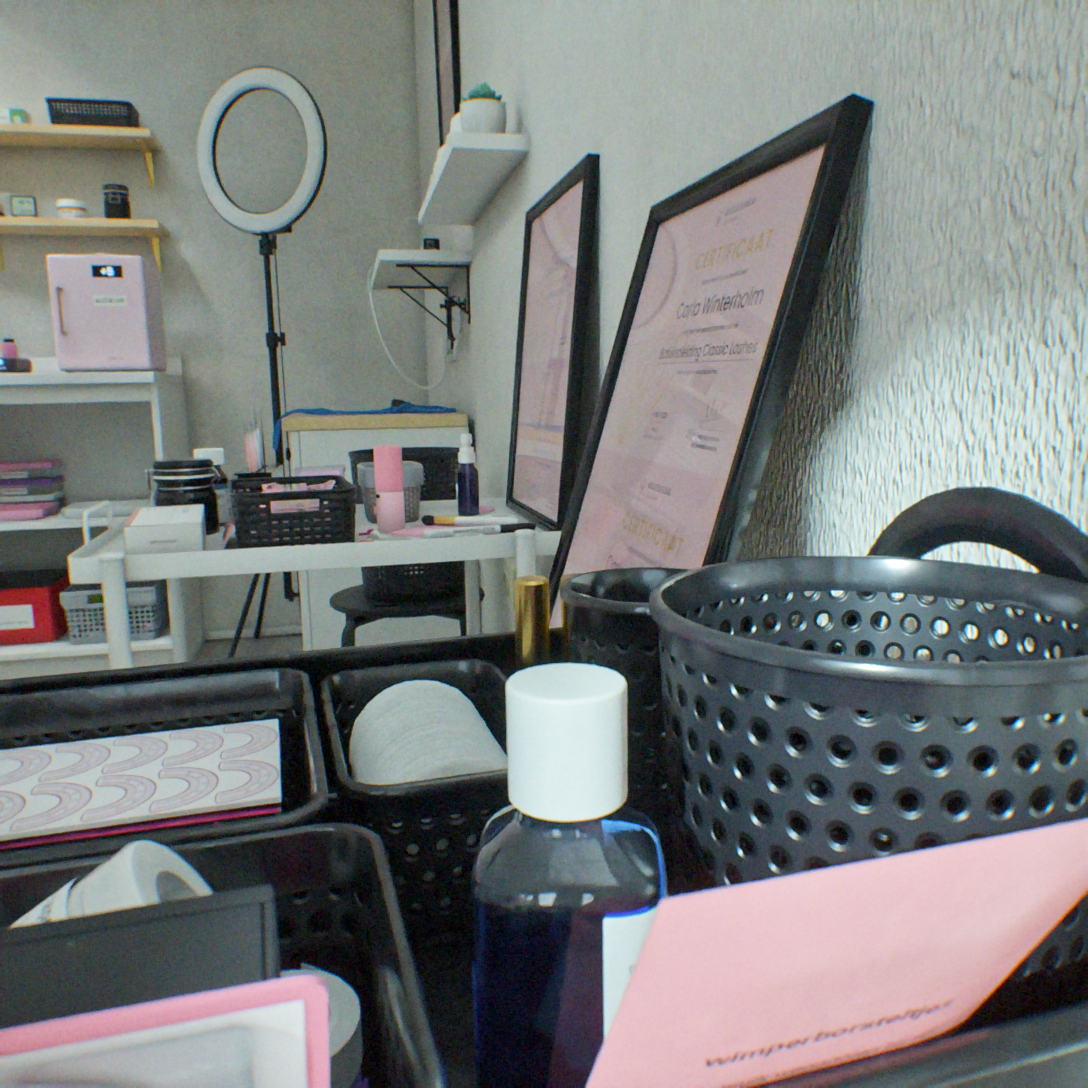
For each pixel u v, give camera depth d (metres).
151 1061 0.114
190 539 0.962
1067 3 0.361
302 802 0.391
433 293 2.831
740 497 0.515
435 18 2.262
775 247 0.552
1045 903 0.135
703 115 0.717
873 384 0.507
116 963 0.124
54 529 2.995
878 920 0.121
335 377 3.116
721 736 0.226
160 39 2.848
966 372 0.430
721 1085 0.147
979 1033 0.160
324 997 0.117
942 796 0.200
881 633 0.315
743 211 0.614
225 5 2.871
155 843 0.227
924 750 0.198
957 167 0.429
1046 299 0.379
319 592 2.048
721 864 0.235
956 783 0.199
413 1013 0.174
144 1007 0.110
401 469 1.153
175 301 2.973
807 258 0.499
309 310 3.065
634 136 0.883
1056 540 0.292
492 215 1.699
